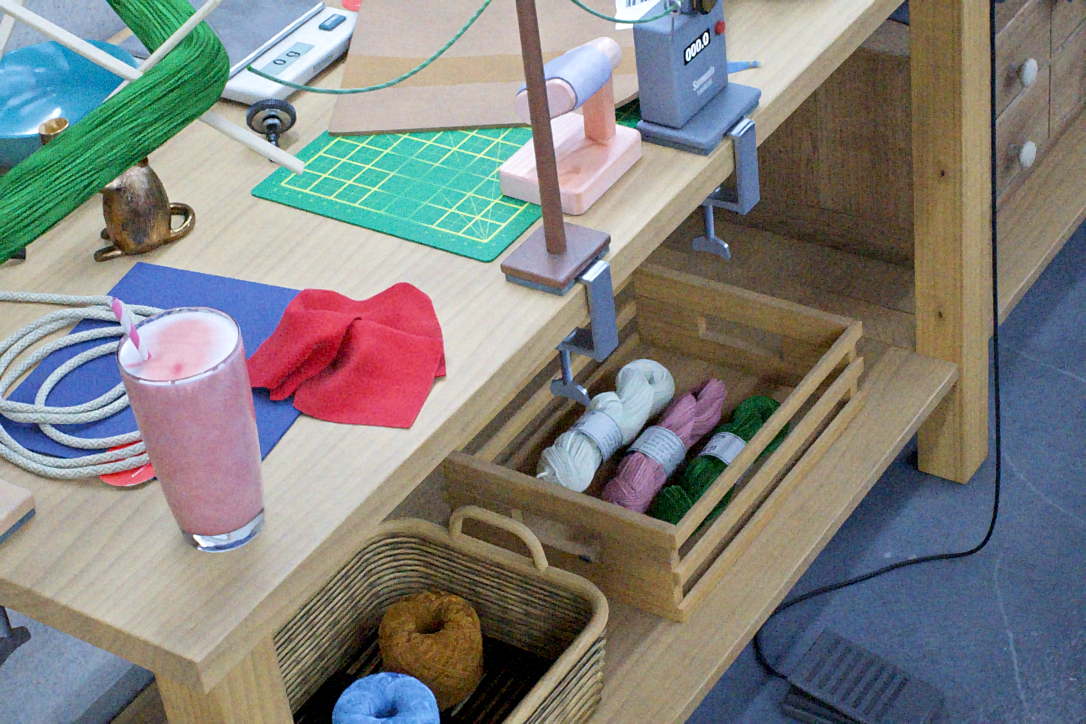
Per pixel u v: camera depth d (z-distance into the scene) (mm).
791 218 2909
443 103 1959
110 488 1605
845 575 2687
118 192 1806
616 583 2416
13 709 2277
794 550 2462
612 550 2389
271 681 1675
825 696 2468
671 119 1858
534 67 1648
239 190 1899
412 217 1831
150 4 1406
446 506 2587
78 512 1588
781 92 1924
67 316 1762
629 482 2494
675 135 1859
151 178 1814
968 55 2452
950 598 2636
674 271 2688
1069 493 2754
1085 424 2852
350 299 1739
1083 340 2986
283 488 1582
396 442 1608
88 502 1595
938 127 2513
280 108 1934
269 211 1868
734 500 2429
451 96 1967
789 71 1947
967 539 2711
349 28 2053
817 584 2680
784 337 2630
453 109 1949
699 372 2712
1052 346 2983
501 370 1668
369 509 1572
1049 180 2963
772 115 1921
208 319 1494
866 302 2800
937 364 2687
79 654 2340
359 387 1645
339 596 2374
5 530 1566
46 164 1268
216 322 1490
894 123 2728
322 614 2356
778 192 2891
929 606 2629
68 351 1738
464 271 1766
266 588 1502
